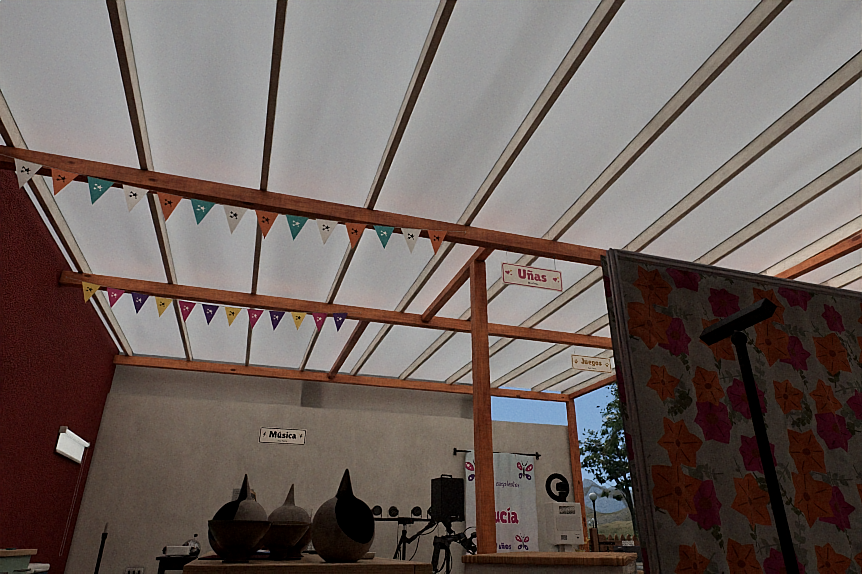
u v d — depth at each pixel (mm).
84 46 2839
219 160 3622
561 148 3558
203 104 3194
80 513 6391
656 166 3726
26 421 4513
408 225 3965
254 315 5186
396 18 2717
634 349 1384
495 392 8443
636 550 6647
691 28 2786
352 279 5245
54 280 4696
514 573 2198
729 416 1392
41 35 2779
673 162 3692
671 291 1485
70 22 2716
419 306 5839
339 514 1684
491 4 2657
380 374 8230
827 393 1521
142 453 6812
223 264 4974
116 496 6560
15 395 4233
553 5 2665
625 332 1349
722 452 1339
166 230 4417
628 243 4588
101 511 6459
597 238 4514
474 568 2254
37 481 4945
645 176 3818
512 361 7603
